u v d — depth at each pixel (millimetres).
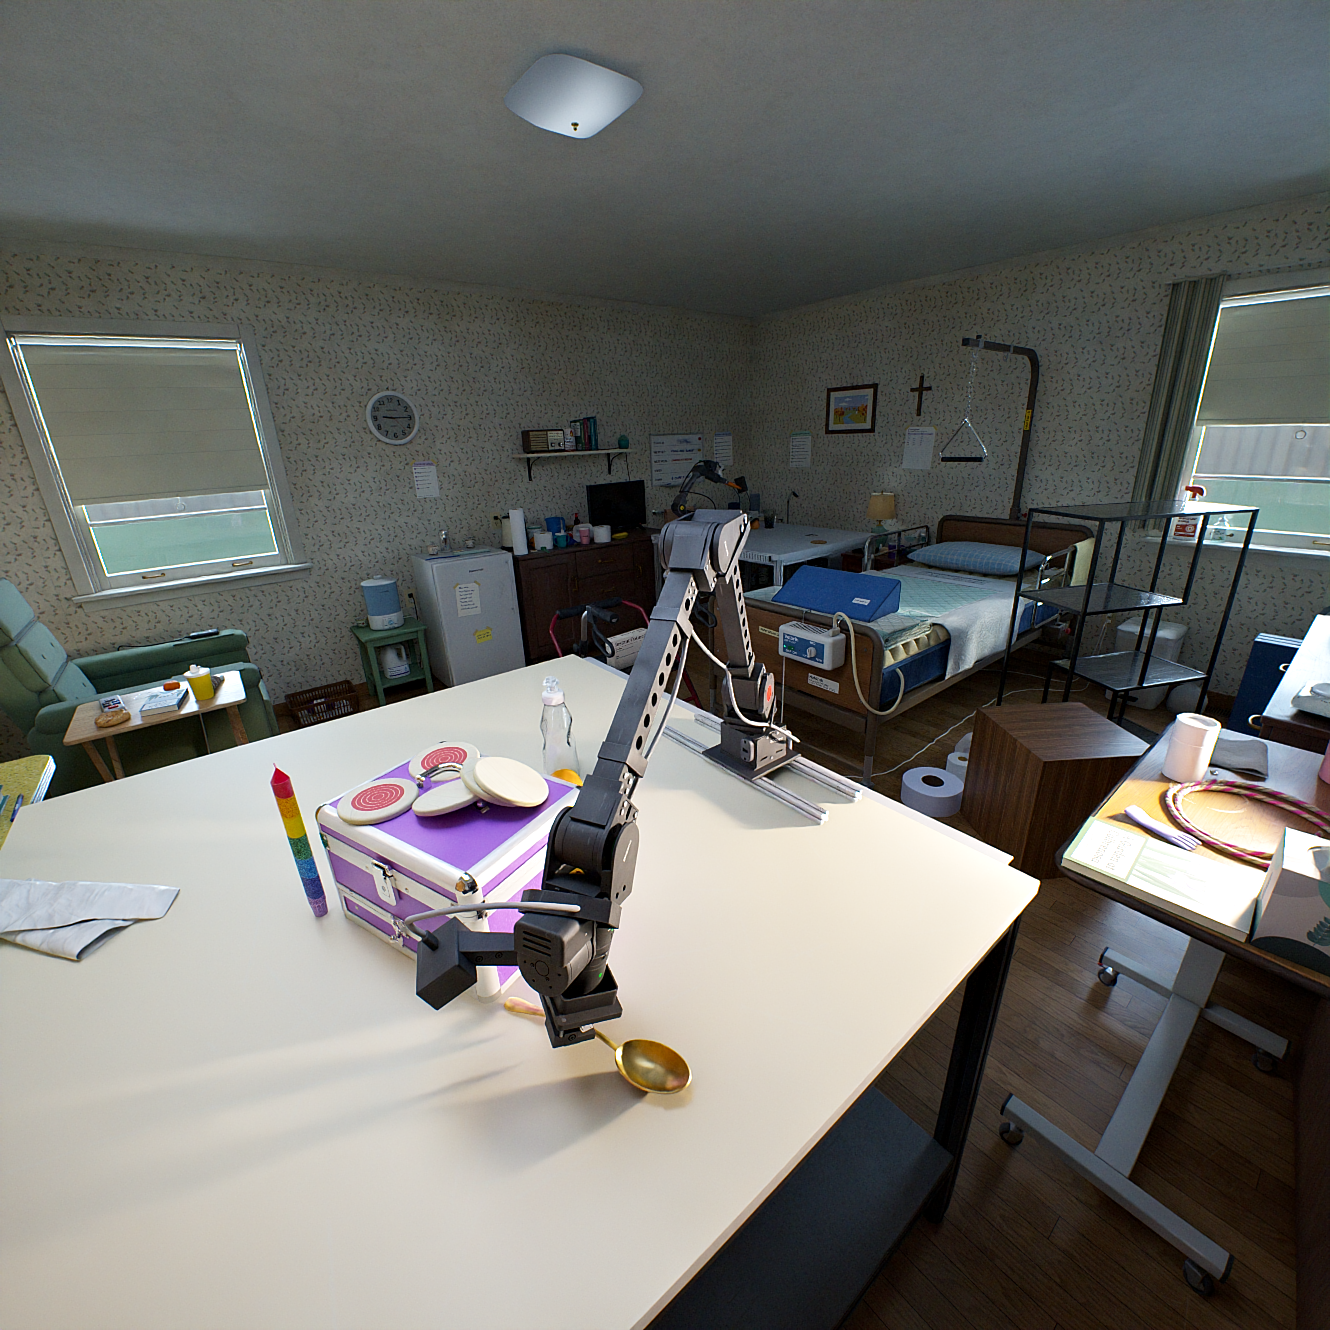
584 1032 596
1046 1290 1009
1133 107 1745
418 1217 493
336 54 1395
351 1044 646
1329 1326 830
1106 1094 1320
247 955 767
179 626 3062
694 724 1358
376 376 3345
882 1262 903
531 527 4030
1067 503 3465
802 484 4947
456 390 3634
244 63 1401
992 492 3784
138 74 1404
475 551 3645
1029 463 3573
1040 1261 1048
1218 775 1128
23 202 2033
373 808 752
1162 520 3068
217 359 2896
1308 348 2553
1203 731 1067
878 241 3014
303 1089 599
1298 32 1376
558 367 4003
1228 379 2789
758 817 1017
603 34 1381
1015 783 1971
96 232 2364
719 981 710
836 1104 570
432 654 3815
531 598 3807
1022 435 3487
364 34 1332
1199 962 1378
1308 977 705
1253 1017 1470
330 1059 630
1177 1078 1342
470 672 3628
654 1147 541
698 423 4862
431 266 3140
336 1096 592
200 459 2949
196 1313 432
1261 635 2403
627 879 588
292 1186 516
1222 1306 967
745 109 1738
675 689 695
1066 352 3282
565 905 535
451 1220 491
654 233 2794
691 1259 461
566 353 4013
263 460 3132
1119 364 3108
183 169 1905
